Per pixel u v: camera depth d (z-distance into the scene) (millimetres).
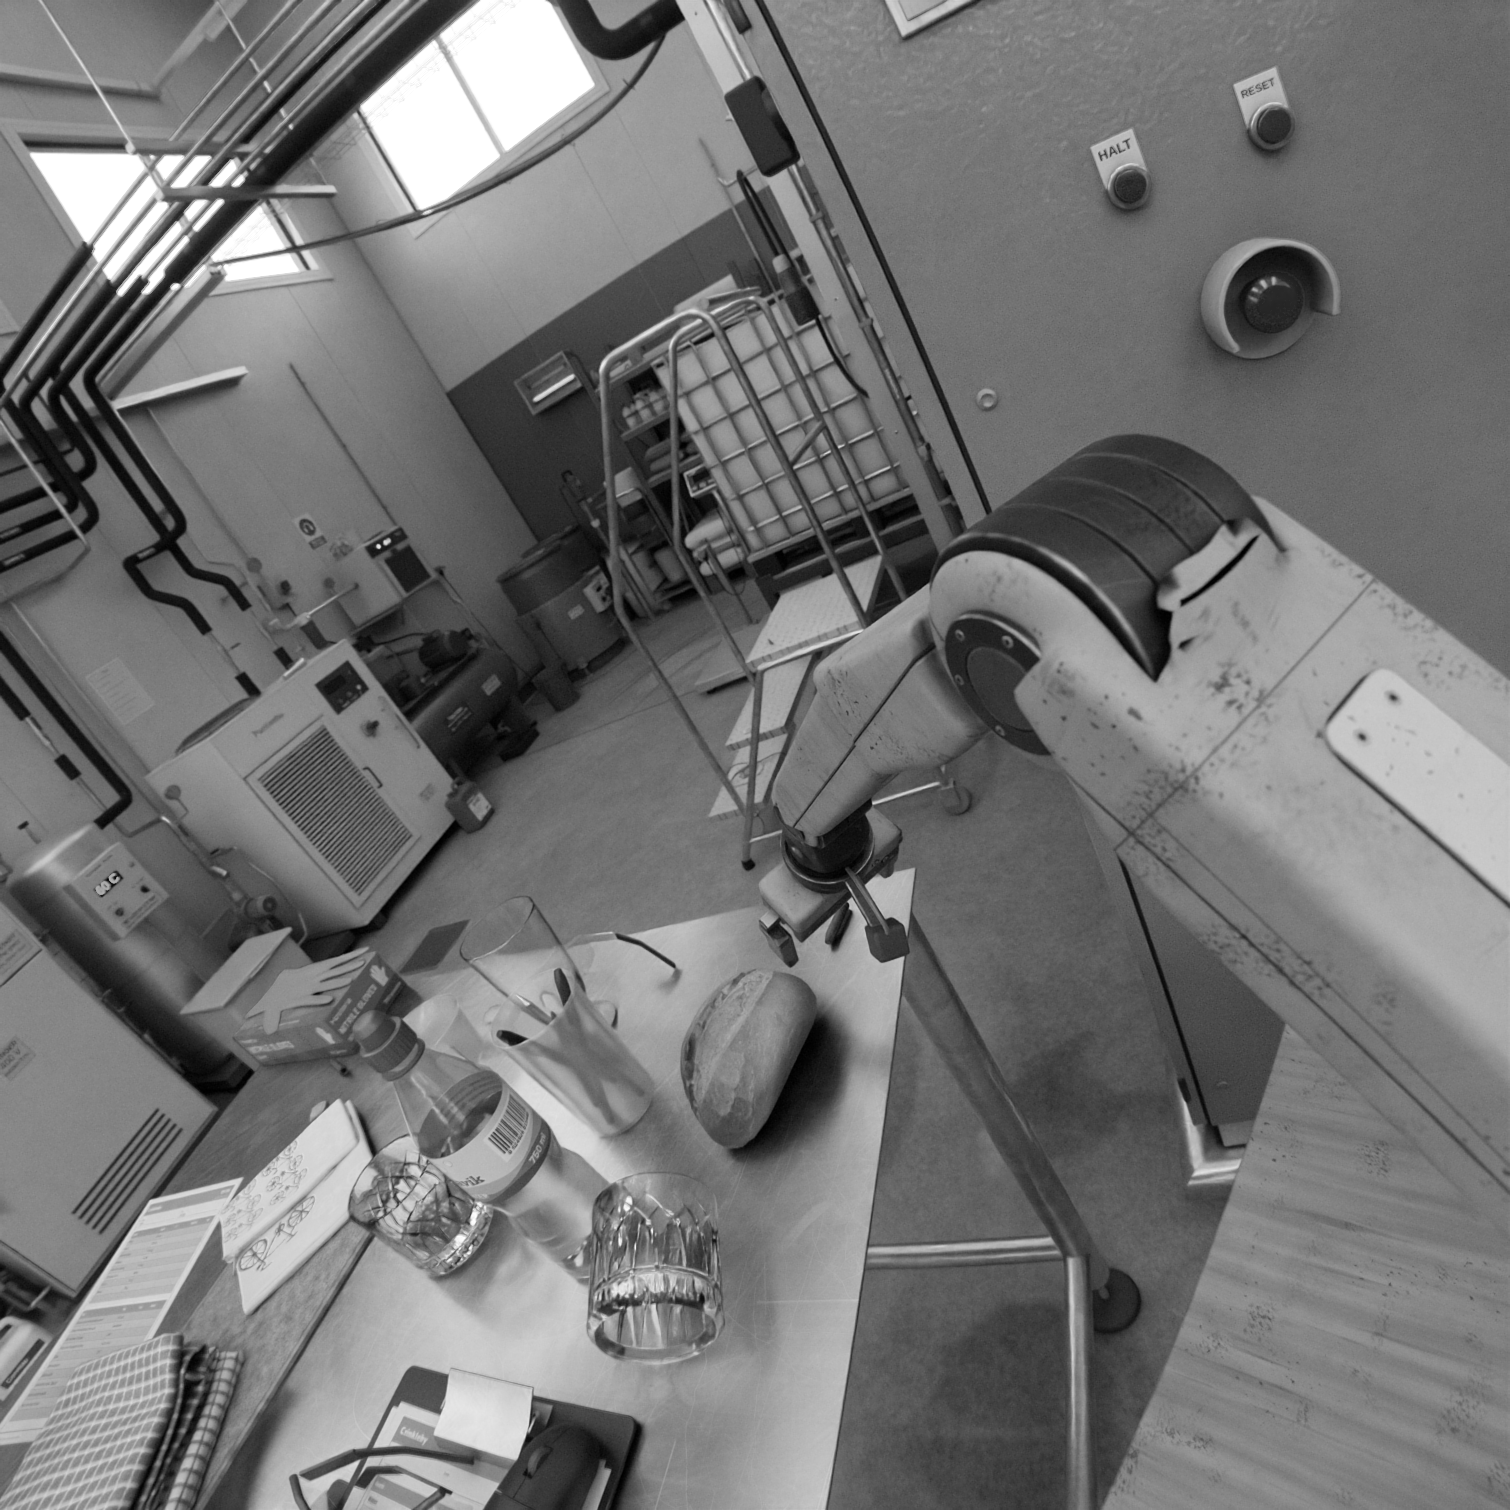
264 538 4575
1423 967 136
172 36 4629
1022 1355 1131
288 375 5025
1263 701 164
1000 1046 1658
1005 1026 1695
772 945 664
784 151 716
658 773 3786
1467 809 148
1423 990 136
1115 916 1801
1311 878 147
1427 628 172
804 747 385
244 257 3183
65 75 3822
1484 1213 153
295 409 5016
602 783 4020
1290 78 437
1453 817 147
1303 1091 491
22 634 3223
